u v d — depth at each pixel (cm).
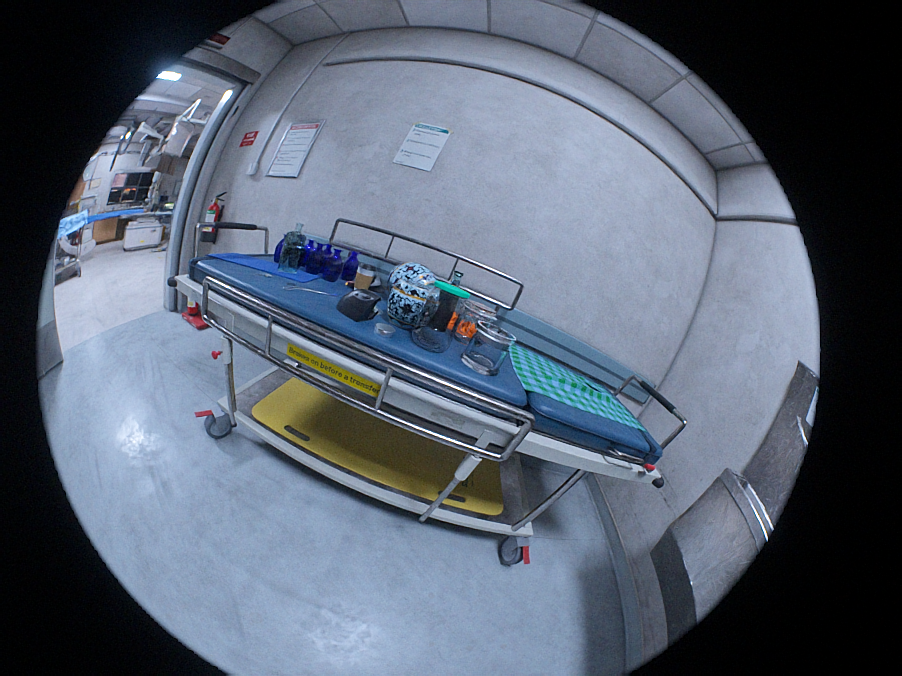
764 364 28.4
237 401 80.9
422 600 50.7
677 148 50.3
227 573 31.0
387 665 20.6
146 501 28.8
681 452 72.2
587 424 50.8
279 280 63.5
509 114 76.2
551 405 52.3
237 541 44.5
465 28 41.0
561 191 88.6
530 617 44.2
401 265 79.2
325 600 40.3
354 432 96.6
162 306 126.7
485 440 50.9
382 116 85.5
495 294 112.5
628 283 96.7
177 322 123.7
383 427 106.6
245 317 51.5
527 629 38.1
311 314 51.9
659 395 69.0
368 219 108.8
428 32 47.7
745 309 44.7
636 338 105.1
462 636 36.6
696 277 81.9
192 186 92.9
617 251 92.7
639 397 113.5
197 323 131.4
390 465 87.5
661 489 73.1
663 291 92.3
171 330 112.8
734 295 53.6
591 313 106.6
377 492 74.1
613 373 112.2
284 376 110.0
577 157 78.9
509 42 45.4
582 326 109.7
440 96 76.8
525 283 108.2
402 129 88.1
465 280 112.6
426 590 55.2
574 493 126.0
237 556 39.3
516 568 70.0
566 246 98.1
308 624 28.6
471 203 99.2
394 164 96.5
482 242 105.0
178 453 56.9
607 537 87.9
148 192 168.2
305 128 89.8
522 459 143.2
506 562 69.3
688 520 27.2
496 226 101.2
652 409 109.5
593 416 55.5
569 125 71.4
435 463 96.9
